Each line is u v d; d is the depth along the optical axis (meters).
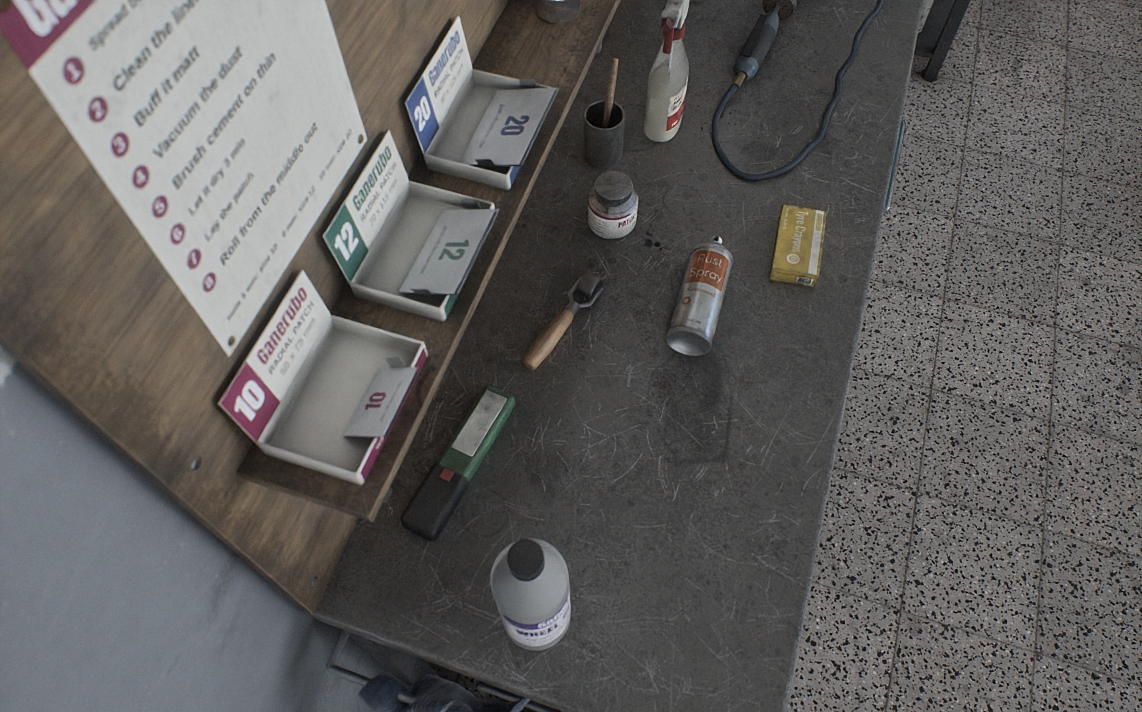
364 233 0.875
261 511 0.860
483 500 1.142
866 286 1.311
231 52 0.620
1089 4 2.984
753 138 1.478
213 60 0.603
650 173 1.442
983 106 2.727
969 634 1.882
